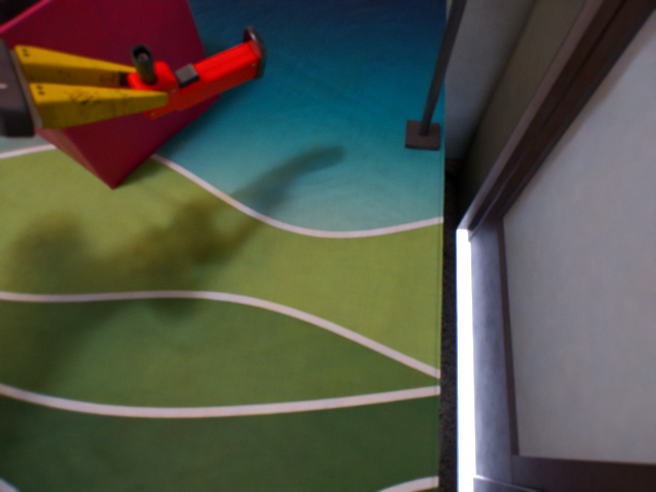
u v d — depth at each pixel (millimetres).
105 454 484
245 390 515
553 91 915
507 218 1186
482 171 1307
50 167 689
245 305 568
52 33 465
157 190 663
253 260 600
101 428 497
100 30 510
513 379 1004
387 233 618
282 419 498
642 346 579
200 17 874
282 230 623
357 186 659
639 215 618
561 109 878
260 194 655
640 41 664
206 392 515
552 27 888
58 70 376
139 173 679
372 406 503
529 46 1015
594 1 753
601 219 716
